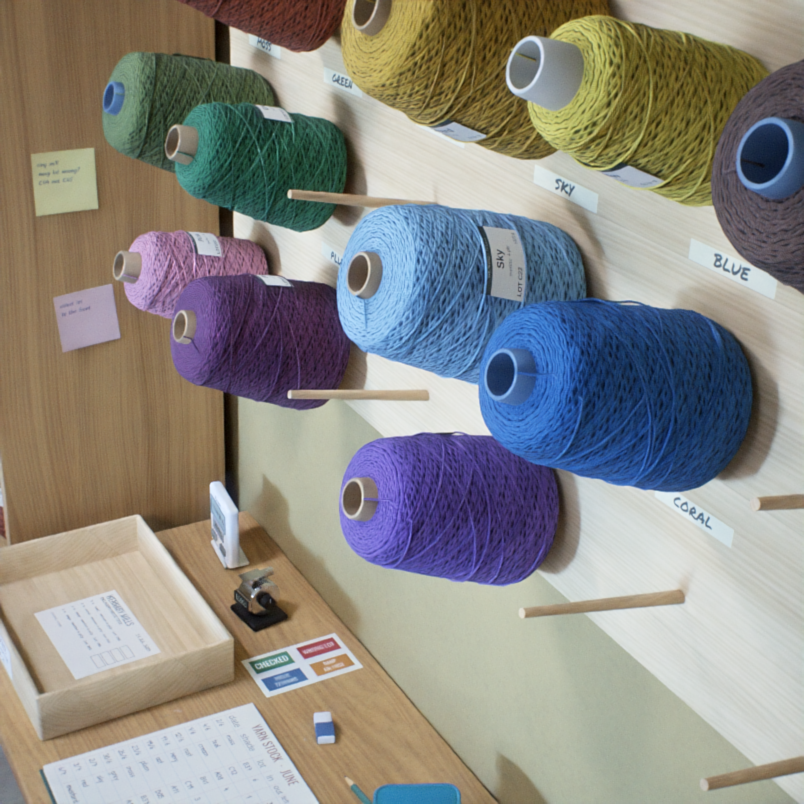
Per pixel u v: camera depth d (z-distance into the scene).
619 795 1.186
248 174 1.260
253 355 1.332
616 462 0.837
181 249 1.493
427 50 0.860
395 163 1.262
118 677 1.462
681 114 0.752
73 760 1.407
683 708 1.078
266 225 1.564
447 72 0.874
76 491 1.780
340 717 1.500
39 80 1.535
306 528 1.718
